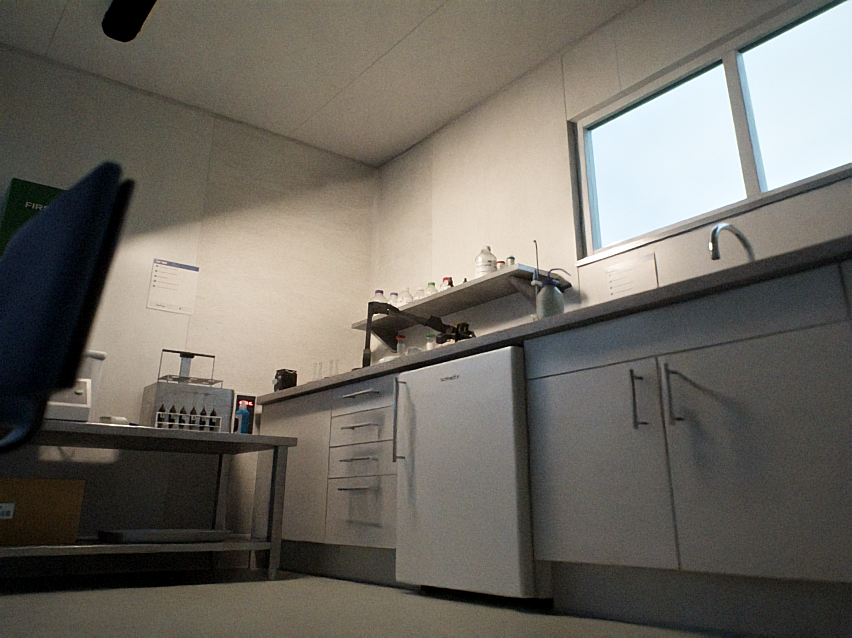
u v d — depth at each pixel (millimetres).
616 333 1778
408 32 3062
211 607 1837
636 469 1645
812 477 1336
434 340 3444
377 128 3832
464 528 2000
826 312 1383
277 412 3195
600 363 1797
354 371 2665
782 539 1354
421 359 2343
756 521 1401
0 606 1832
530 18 2970
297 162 3926
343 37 3096
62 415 2315
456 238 3487
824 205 2076
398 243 3906
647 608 1616
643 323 1720
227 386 3320
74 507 2356
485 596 2110
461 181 3561
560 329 1920
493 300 3162
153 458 3033
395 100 3570
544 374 1943
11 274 1160
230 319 3425
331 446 2755
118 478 2929
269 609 1807
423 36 3087
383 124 3792
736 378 1500
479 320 3208
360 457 2498
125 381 3055
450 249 3507
